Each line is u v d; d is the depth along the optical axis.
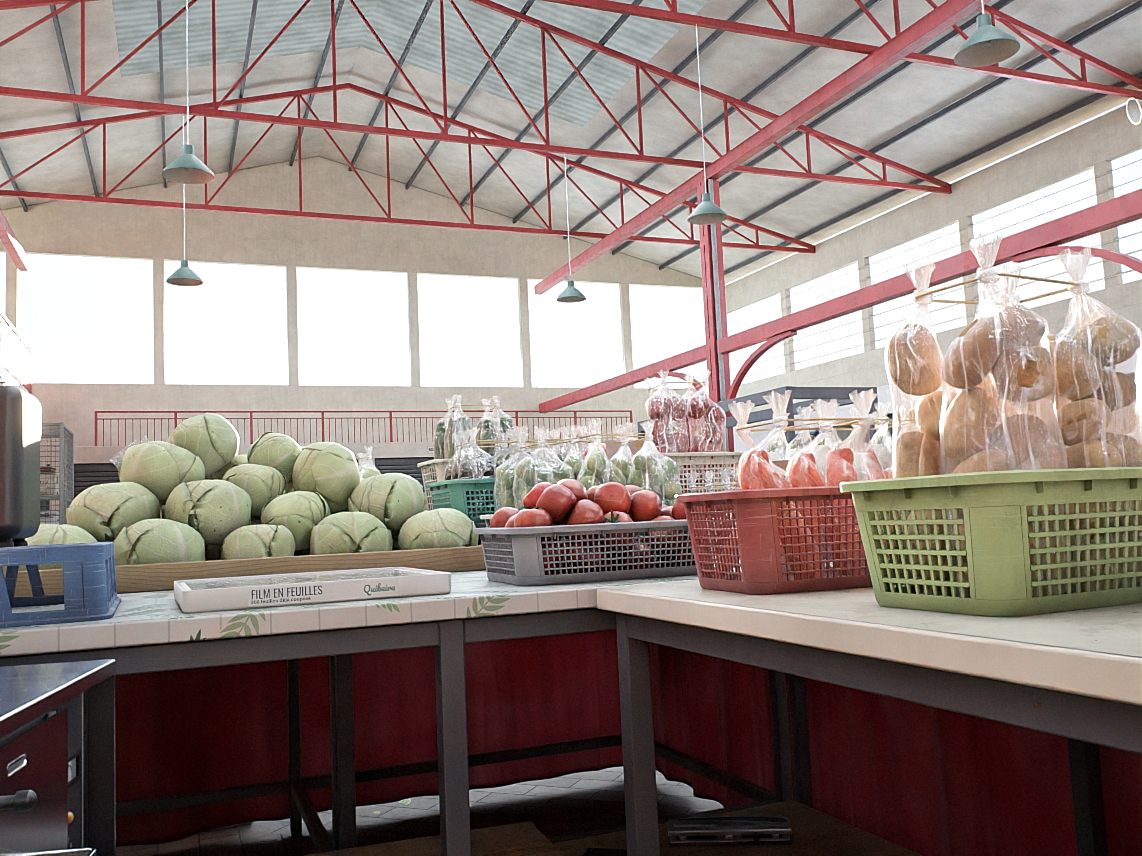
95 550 1.235
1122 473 0.873
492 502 2.770
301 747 3.247
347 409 24.669
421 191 25.953
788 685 2.681
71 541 1.784
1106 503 0.880
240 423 23.682
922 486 0.884
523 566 1.481
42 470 8.160
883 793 2.430
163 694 3.105
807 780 2.638
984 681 0.751
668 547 1.569
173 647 1.221
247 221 24.210
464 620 1.361
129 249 23.139
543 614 1.405
